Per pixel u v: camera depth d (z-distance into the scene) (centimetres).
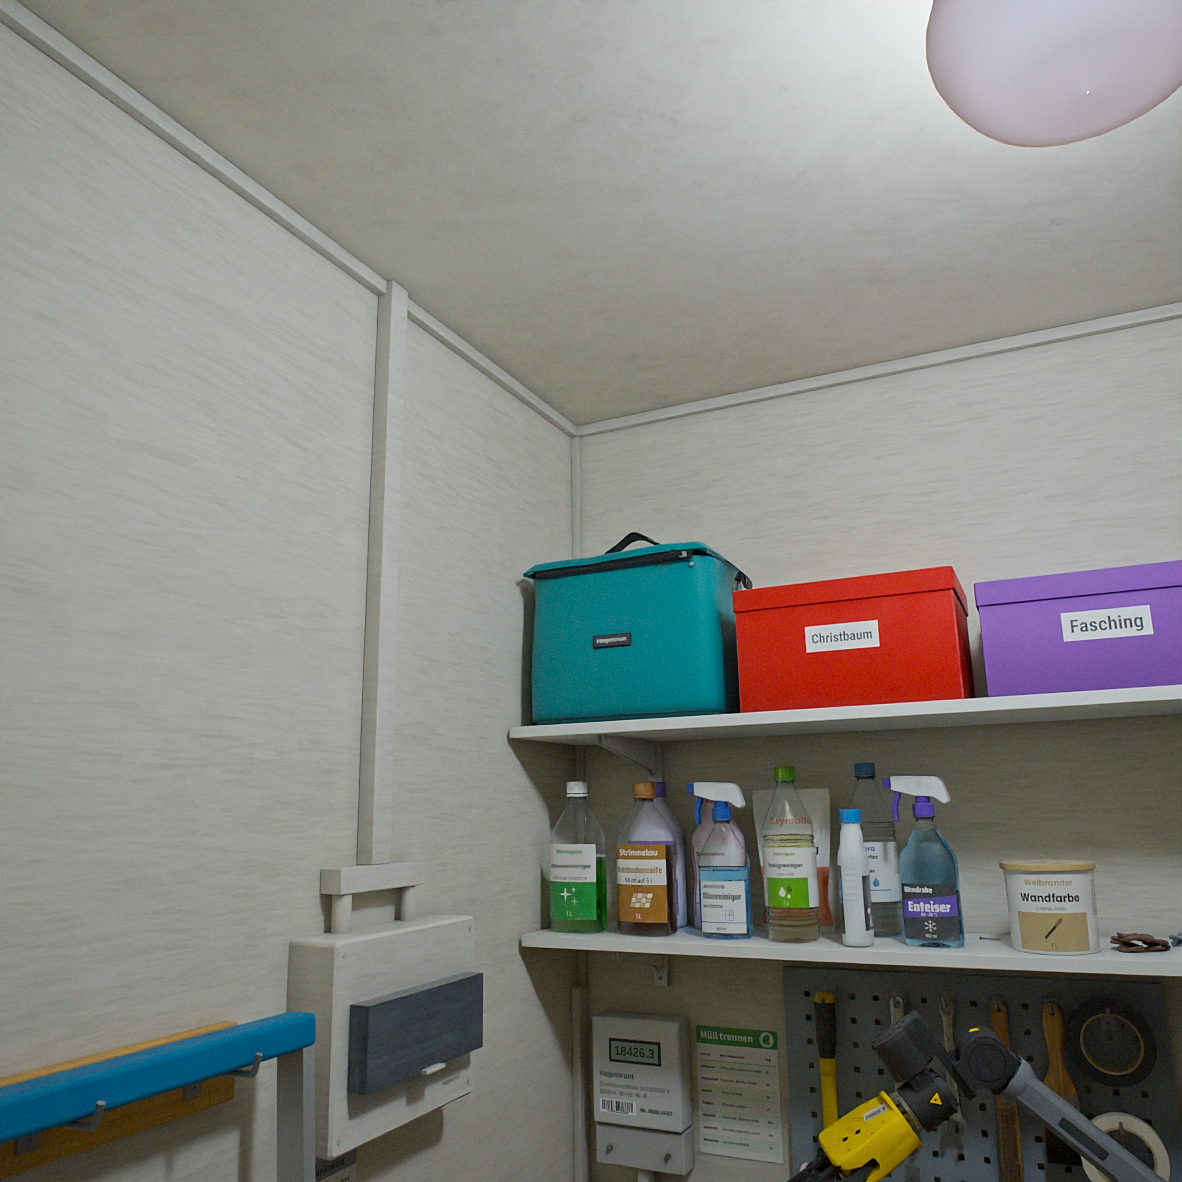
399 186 123.1
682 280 146.7
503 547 171.5
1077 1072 139.4
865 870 141.3
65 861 89.2
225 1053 92.0
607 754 185.6
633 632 159.0
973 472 165.5
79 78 100.3
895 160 119.6
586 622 163.5
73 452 95.1
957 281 148.0
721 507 185.4
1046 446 161.0
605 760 185.6
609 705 158.2
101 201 101.4
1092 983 140.9
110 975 92.0
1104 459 156.5
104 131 102.7
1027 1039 143.2
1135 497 153.3
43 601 90.4
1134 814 144.6
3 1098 72.7
